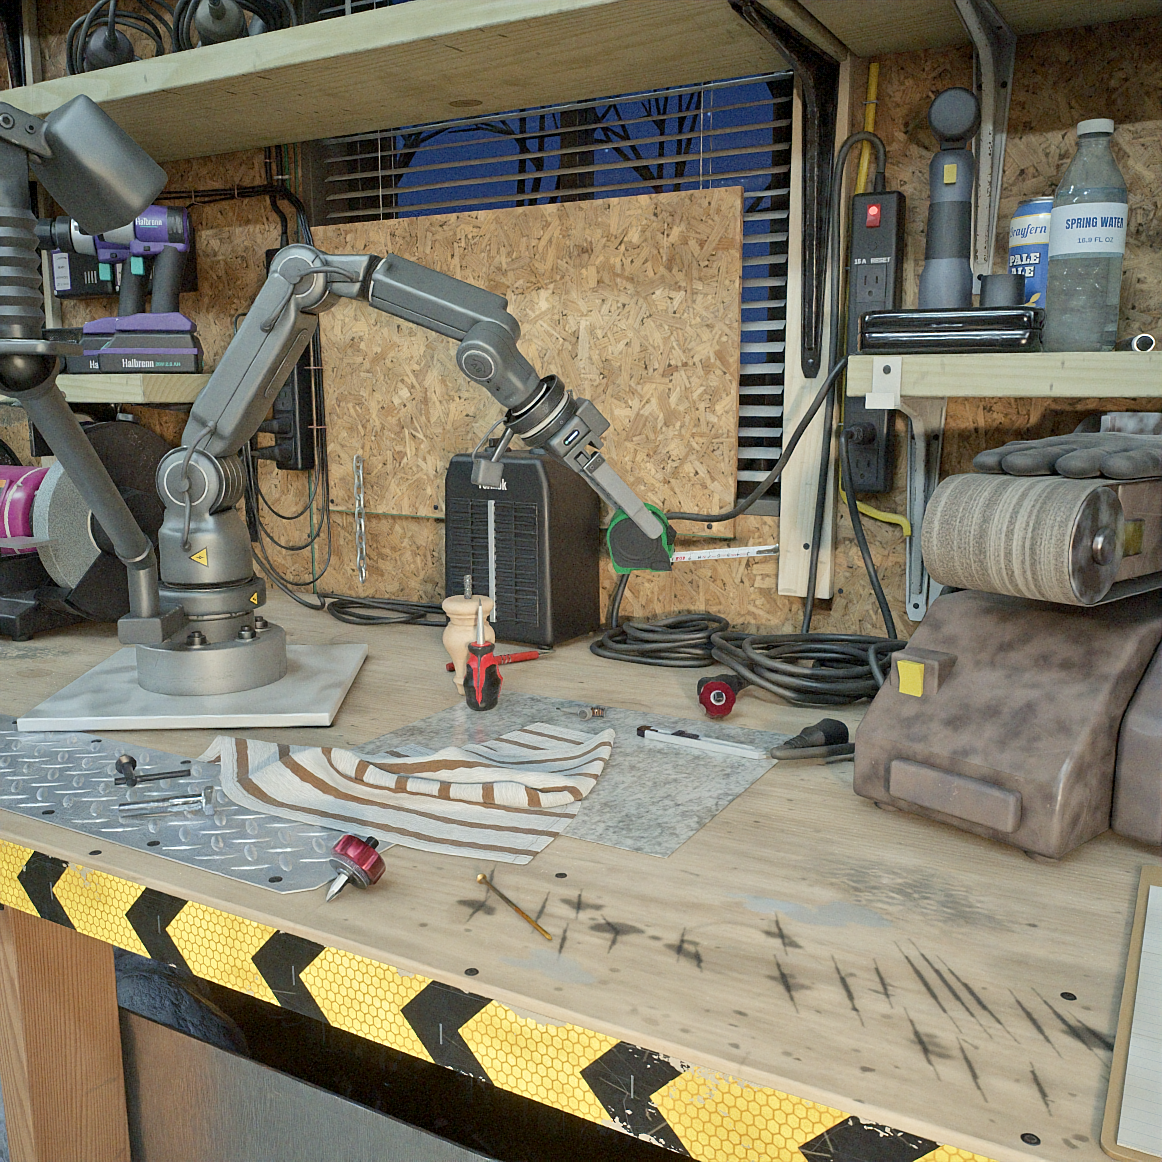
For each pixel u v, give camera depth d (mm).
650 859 738
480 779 831
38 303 693
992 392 969
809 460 1256
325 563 1672
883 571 1253
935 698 798
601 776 892
